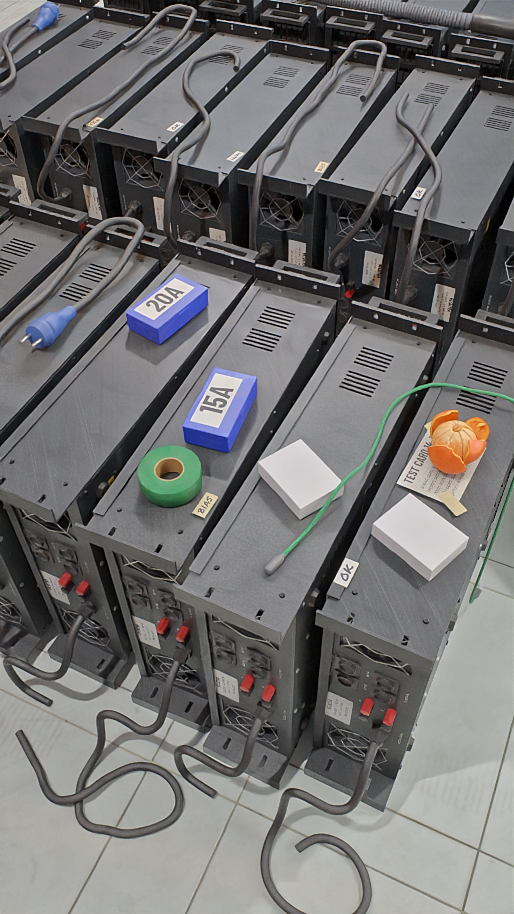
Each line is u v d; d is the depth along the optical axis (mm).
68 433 1072
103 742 1246
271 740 1232
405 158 1480
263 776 1224
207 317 1221
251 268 1277
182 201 1573
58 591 1259
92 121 1608
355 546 946
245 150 1529
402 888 1148
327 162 1497
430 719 1306
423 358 1157
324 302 1240
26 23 1909
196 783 1233
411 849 1181
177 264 1302
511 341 1166
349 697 1082
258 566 934
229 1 1971
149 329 1167
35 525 1119
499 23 1801
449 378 1130
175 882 1157
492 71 1819
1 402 1111
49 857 1180
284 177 1472
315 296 1250
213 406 1053
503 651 1382
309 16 1923
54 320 1165
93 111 1642
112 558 1056
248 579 923
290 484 979
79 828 1205
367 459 1024
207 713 1288
